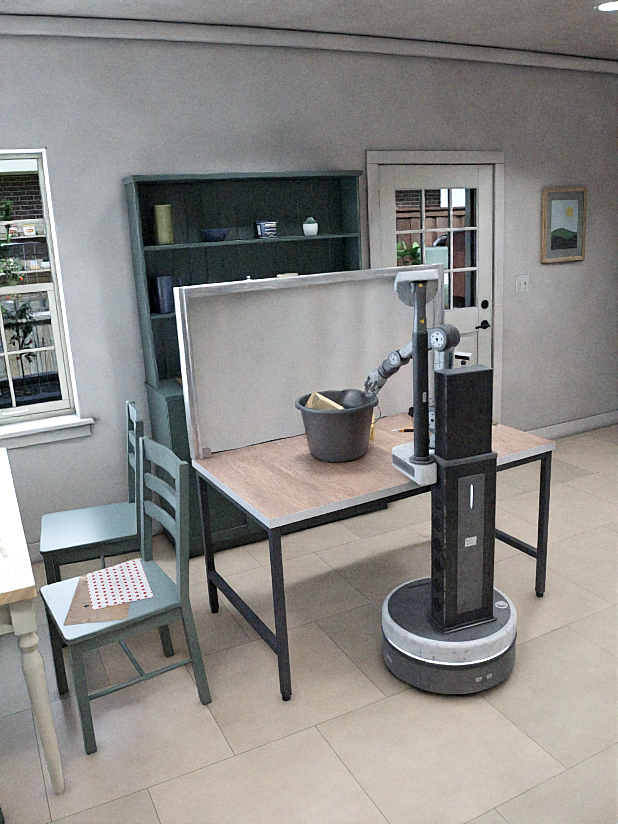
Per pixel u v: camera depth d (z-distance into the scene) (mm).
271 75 3767
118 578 2580
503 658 2510
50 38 3248
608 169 5015
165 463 2486
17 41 3188
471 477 2383
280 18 3502
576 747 2225
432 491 2449
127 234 3610
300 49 3808
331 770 2200
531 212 4773
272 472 2777
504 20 3708
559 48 4394
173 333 3799
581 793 2039
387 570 3471
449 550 2426
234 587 3385
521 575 3343
